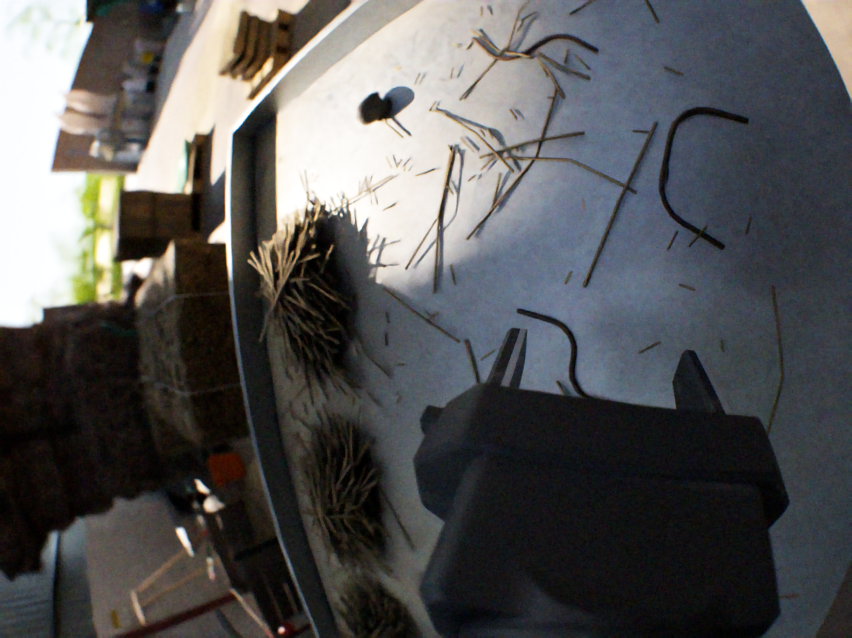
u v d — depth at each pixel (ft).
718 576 0.167
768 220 0.517
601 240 0.727
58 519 7.461
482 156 0.881
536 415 0.317
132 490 8.795
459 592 0.195
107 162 20.095
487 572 0.206
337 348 1.291
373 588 1.351
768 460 0.228
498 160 0.870
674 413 0.297
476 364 0.972
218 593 8.574
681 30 0.538
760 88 0.466
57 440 8.545
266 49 5.812
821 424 0.464
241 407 2.408
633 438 0.280
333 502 1.294
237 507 9.662
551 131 0.776
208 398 2.235
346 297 1.273
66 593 6.577
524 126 0.815
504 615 0.182
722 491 0.225
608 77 0.670
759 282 0.545
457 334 1.000
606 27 0.642
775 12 0.379
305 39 5.792
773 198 0.503
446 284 1.006
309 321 1.258
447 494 0.349
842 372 0.434
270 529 8.798
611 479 0.258
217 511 9.101
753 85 0.475
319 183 1.327
